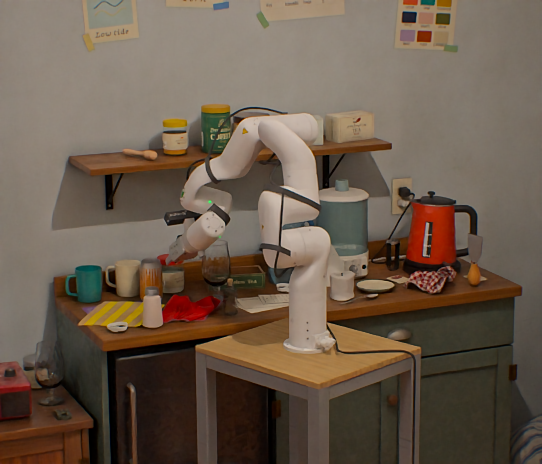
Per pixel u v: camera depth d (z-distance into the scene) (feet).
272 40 15.581
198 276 15.712
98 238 15.328
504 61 16.685
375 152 16.320
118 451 14.178
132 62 15.060
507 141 16.924
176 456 14.402
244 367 12.937
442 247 15.766
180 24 15.165
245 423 14.608
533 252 17.382
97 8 14.799
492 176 16.949
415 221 15.841
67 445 14.164
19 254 15.047
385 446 15.341
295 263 12.878
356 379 12.683
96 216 15.268
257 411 14.630
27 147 14.841
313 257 12.932
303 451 14.380
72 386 14.952
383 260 16.432
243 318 14.429
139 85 15.140
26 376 14.291
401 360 13.076
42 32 14.649
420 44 16.237
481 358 15.553
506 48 16.658
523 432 16.795
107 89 15.022
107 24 14.872
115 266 15.120
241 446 14.647
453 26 16.341
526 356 17.662
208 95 15.444
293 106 15.833
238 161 13.444
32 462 14.092
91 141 15.077
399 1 16.030
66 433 14.133
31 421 14.111
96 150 15.117
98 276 14.927
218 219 13.764
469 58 16.509
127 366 14.005
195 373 14.287
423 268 15.900
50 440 14.087
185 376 14.254
